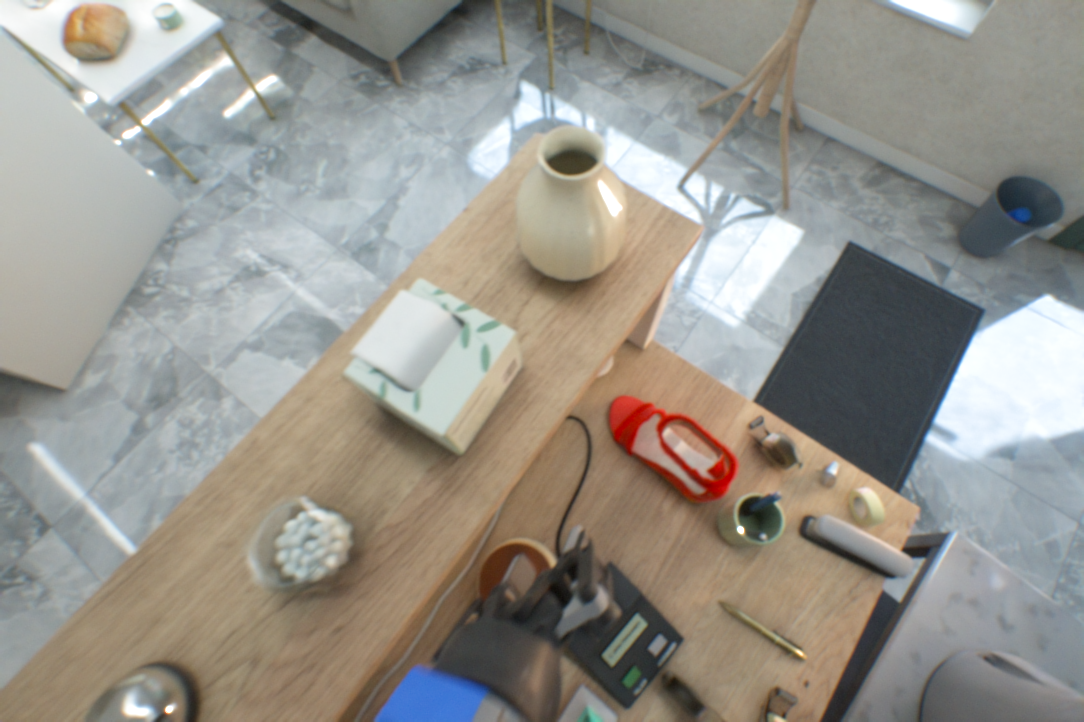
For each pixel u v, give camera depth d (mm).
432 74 2250
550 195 496
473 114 2158
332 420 565
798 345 1730
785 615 785
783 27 1867
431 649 781
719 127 2098
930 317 1755
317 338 1795
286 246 1940
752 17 1906
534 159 692
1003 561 1478
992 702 709
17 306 1546
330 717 463
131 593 506
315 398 575
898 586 1461
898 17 1633
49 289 1621
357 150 2103
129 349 1798
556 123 2128
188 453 1656
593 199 497
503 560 710
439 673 278
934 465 1581
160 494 1611
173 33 1773
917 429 1616
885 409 1642
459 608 801
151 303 1864
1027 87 1569
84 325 1752
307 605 498
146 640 490
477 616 400
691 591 801
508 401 568
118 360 1784
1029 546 1490
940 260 1844
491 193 673
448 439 480
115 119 2201
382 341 494
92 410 1719
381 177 2048
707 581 805
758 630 769
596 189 494
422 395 476
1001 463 1578
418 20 2040
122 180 1764
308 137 2136
